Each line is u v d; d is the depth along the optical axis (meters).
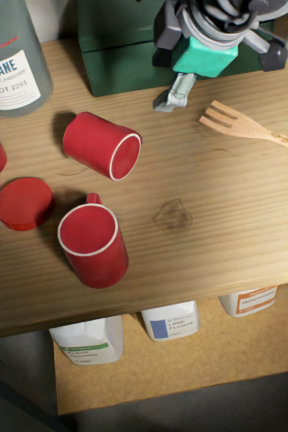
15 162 0.828
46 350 1.578
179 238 0.707
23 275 0.705
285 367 1.247
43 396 1.162
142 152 0.806
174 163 0.785
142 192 0.761
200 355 1.290
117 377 1.284
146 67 0.845
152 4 0.812
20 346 1.597
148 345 1.322
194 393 1.450
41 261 0.714
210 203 0.734
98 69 0.839
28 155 0.834
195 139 0.808
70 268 0.702
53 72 0.946
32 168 0.816
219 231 0.706
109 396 1.260
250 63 0.861
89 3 0.835
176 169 0.778
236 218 0.714
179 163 0.784
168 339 1.312
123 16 0.803
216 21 0.427
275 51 0.482
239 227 0.705
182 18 0.448
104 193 0.769
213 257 0.684
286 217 0.705
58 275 0.698
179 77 0.514
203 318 1.345
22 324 0.664
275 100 0.835
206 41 0.448
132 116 0.855
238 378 1.246
